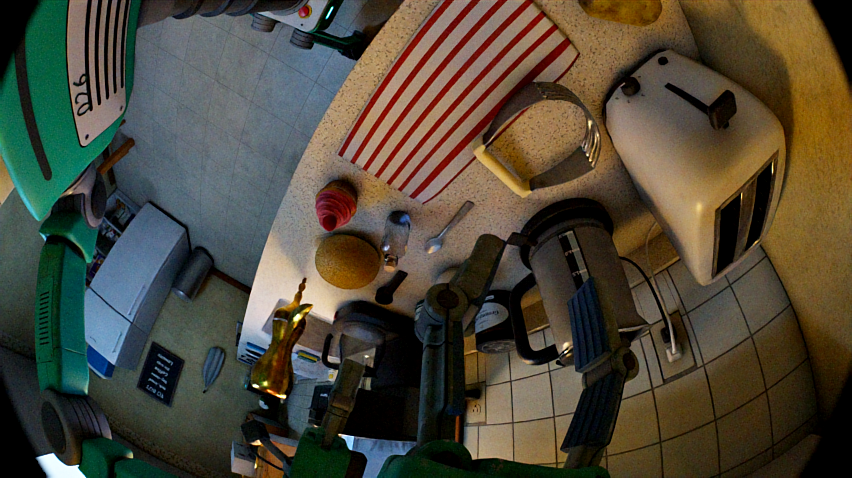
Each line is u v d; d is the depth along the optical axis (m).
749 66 0.074
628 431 0.268
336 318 0.662
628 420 0.282
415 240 0.453
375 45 0.229
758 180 0.103
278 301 0.702
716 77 0.101
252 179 1.484
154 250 1.537
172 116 1.075
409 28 0.215
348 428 0.436
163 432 1.059
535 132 0.292
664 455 0.182
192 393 1.560
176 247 1.788
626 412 0.294
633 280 0.411
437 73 0.249
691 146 0.127
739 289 0.207
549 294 0.332
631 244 0.425
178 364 1.602
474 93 0.263
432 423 0.058
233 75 0.962
